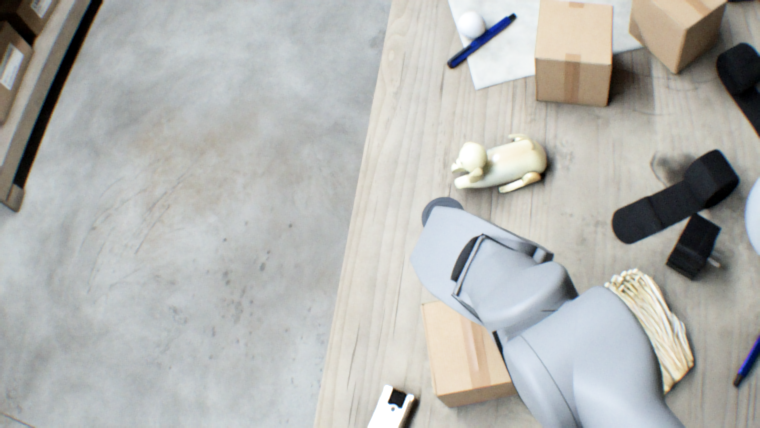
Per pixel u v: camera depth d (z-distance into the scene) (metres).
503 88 0.912
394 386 0.764
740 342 0.679
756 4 0.874
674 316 0.693
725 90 0.826
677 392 0.677
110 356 1.845
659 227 0.767
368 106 2.016
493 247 0.526
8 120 2.193
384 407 0.739
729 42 0.857
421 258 0.599
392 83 0.961
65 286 2.000
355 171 1.923
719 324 0.697
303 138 2.021
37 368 1.889
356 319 0.814
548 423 0.312
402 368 0.772
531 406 0.322
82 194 2.154
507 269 0.459
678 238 0.688
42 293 2.013
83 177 2.189
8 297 2.046
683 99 0.836
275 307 1.791
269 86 2.150
